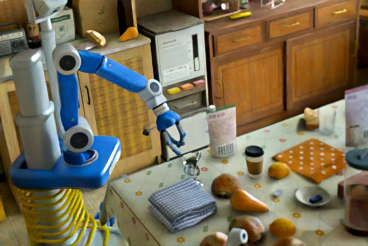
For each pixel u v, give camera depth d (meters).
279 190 1.747
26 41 2.990
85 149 1.992
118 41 2.987
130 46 2.923
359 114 1.920
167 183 1.881
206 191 1.808
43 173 1.996
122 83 1.969
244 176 1.864
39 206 2.041
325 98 3.714
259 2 3.563
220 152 1.981
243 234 1.405
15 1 3.019
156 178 1.919
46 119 1.994
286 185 1.785
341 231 1.545
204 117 3.260
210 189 1.816
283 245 1.445
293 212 1.650
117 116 3.027
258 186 1.799
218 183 1.758
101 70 1.921
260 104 3.495
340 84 3.719
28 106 1.955
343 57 3.654
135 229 1.739
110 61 1.945
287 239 1.454
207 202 1.653
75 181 1.962
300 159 1.911
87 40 2.965
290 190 1.757
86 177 1.947
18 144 2.827
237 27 3.177
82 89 2.889
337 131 2.072
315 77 3.600
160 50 3.009
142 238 1.702
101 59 1.912
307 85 3.590
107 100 2.970
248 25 3.223
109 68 1.930
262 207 1.650
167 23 3.082
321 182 1.777
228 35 3.178
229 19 3.264
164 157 3.294
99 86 2.923
